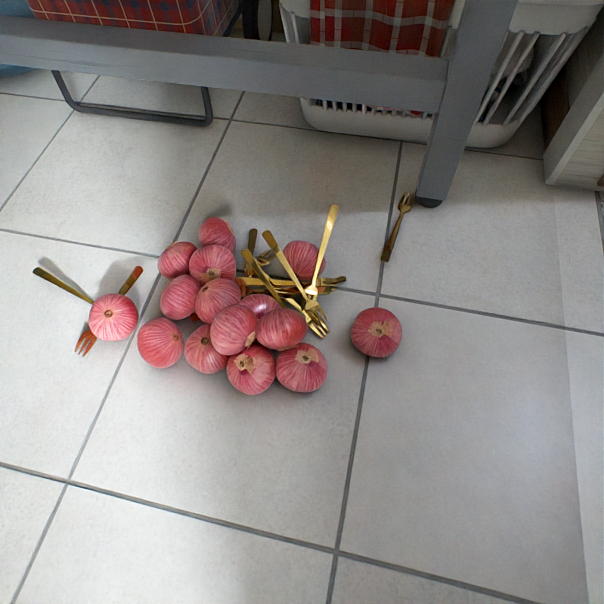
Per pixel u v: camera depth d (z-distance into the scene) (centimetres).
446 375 56.5
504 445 51.9
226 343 50.4
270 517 49.0
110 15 68.7
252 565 46.7
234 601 45.2
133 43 57.7
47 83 91.3
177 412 55.3
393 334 54.8
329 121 77.4
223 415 54.9
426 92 53.3
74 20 70.9
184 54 56.3
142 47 57.2
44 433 54.5
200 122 81.2
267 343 52.3
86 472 52.0
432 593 44.9
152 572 46.7
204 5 69.3
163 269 60.8
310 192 73.0
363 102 56.5
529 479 50.0
